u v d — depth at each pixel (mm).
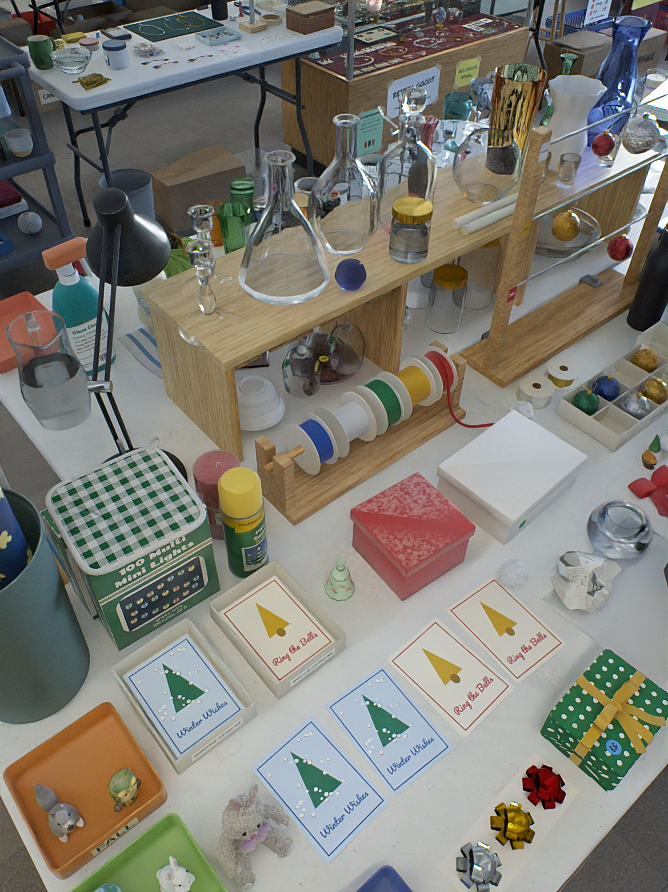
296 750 966
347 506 1260
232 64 2786
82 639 1017
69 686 991
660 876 1530
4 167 2558
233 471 1044
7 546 804
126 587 986
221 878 864
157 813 913
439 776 948
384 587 1147
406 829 904
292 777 942
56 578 898
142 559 972
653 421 1410
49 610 883
